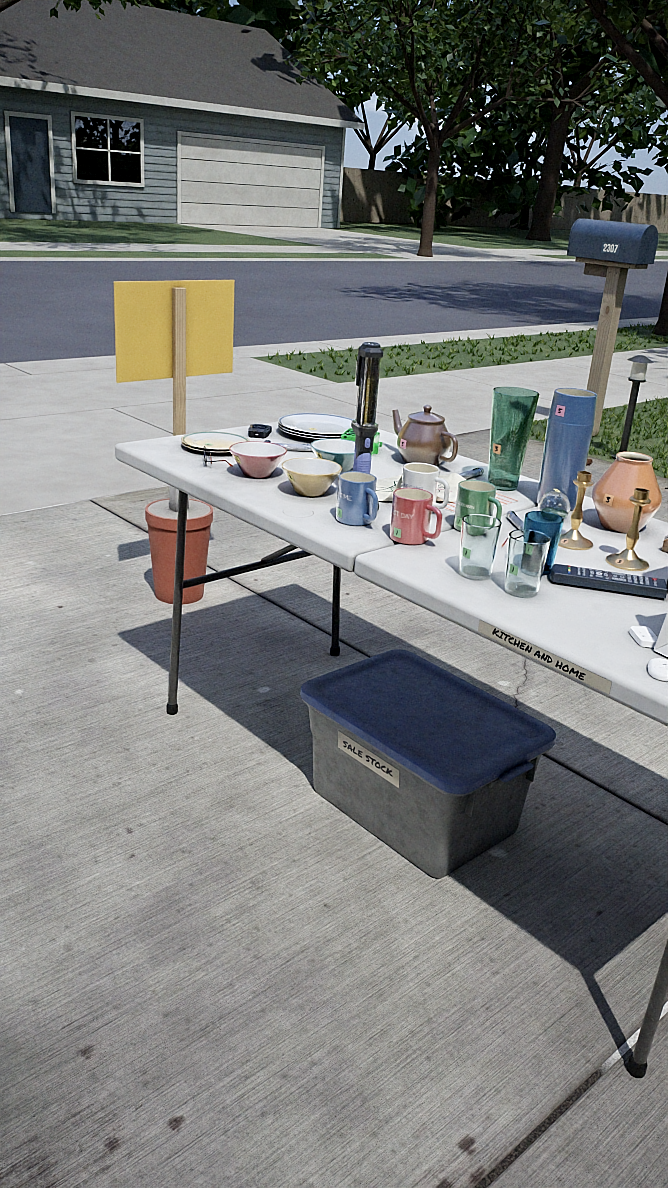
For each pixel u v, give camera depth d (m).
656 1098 1.598
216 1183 1.412
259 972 1.791
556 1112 1.564
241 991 1.746
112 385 6.412
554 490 2.105
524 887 2.061
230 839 2.141
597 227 5.598
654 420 6.488
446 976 1.813
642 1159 1.495
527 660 3.064
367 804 2.169
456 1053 1.654
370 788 2.142
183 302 2.943
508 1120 1.541
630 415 5.437
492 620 1.570
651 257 5.530
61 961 1.782
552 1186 1.444
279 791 2.321
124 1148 1.452
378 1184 1.428
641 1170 1.478
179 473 2.196
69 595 3.279
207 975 1.775
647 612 1.634
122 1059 1.596
